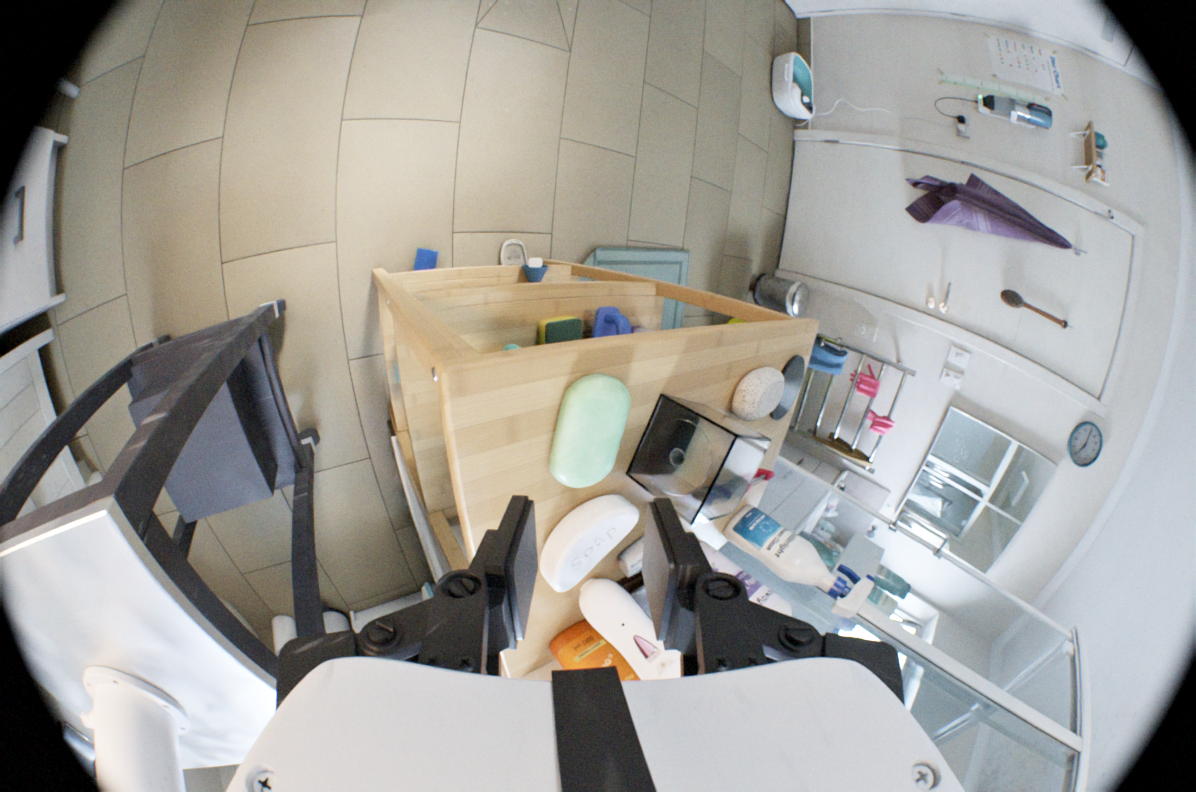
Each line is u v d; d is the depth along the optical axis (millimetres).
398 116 573
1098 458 548
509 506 104
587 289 582
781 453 1945
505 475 219
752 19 978
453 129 672
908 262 1285
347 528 902
